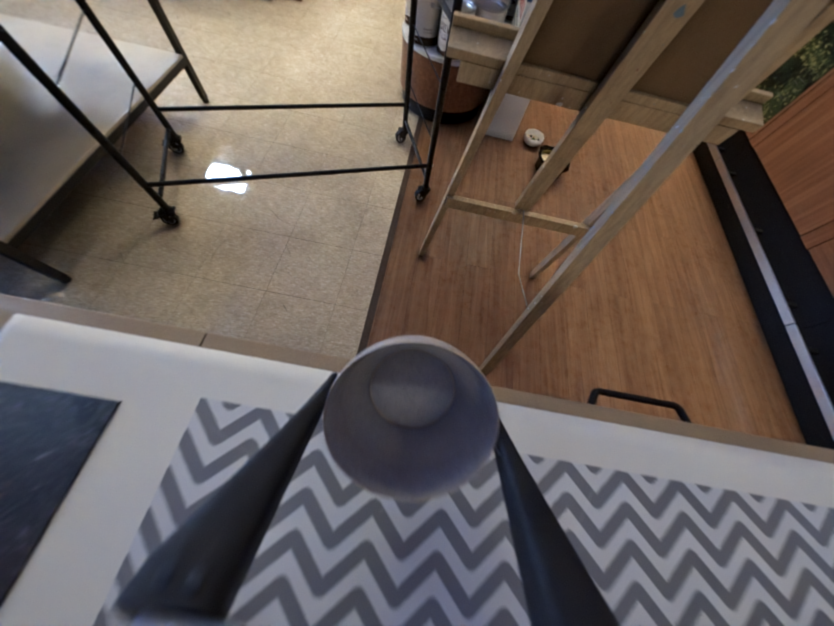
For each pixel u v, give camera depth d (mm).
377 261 1324
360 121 1713
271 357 255
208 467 216
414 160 1636
